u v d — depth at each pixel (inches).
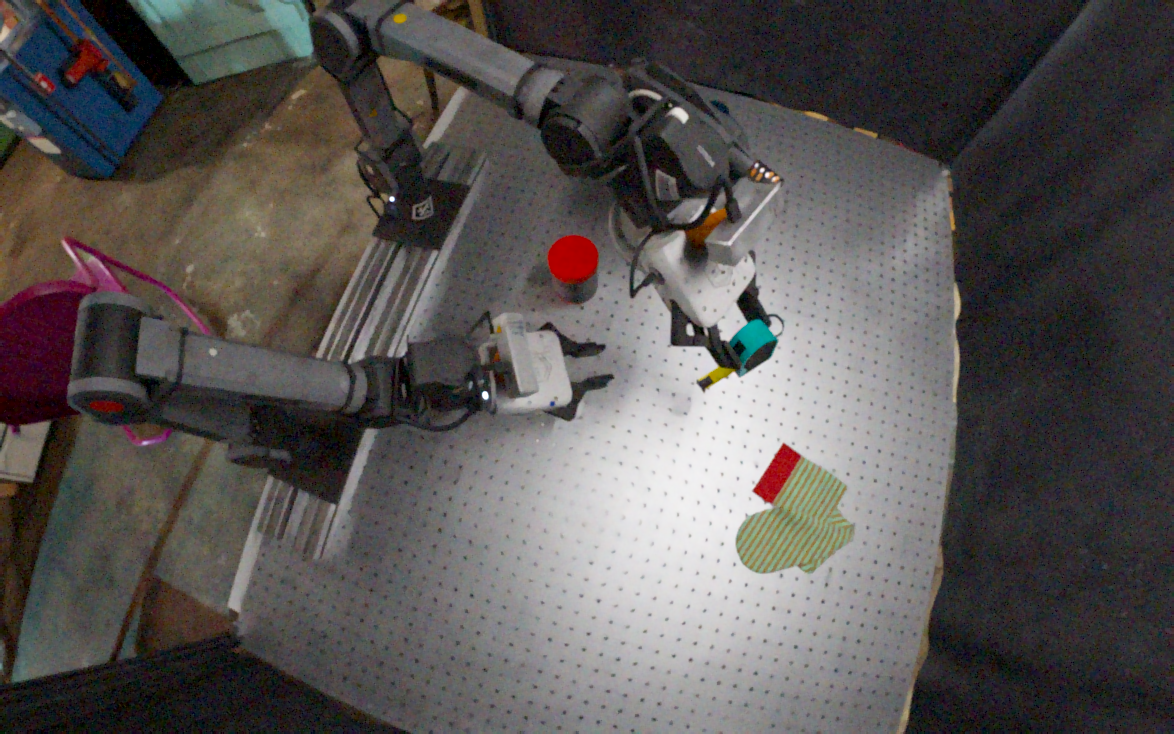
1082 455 16.84
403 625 24.67
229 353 13.87
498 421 28.35
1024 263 23.92
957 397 28.23
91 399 9.89
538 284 31.08
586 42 35.98
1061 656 14.22
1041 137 22.81
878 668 23.42
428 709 23.17
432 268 30.84
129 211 73.75
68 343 40.71
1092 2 17.46
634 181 15.68
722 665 24.33
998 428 23.58
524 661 24.14
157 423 14.39
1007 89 25.41
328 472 25.60
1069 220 20.19
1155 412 13.31
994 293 26.35
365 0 14.41
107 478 57.52
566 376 23.51
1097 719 11.36
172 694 16.37
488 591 25.35
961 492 25.31
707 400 28.63
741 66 34.14
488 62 14.74
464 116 35.92
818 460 27.40
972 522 23.35
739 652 24.12
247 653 50.71
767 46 31.75
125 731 12.44
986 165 28.93
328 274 67.54
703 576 25.51
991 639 18.69
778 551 25.70
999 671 17.59
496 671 23.94
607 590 25.36
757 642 24.26
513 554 26.00
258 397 14.95
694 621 24.74
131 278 68.71
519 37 37.03
